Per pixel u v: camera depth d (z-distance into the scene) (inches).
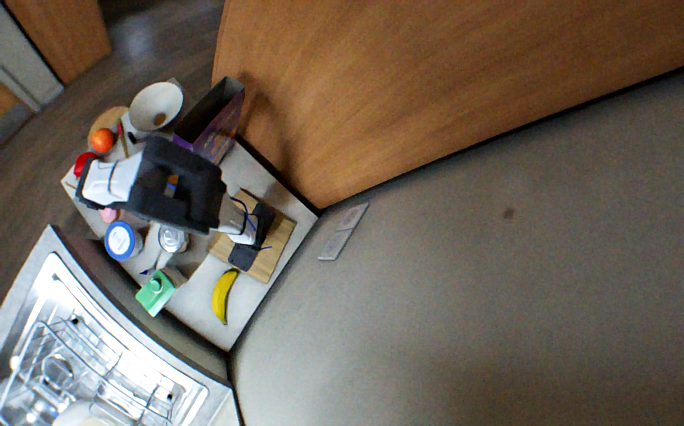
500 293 6.22
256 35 12.78
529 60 6.37
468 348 5.70
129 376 8.07
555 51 5.03
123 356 8.41
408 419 4.95
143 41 32.85
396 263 12.34
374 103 14.20
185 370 11.54
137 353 9.28
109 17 21.86
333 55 12.32
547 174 7.22
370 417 5.87
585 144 5.66
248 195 24.01
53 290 5.31
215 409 11.67
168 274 13.39
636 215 2.62
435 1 6.68
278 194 26.82
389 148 16.85
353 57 11.88
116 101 29.81
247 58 15.23
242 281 22.38
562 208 5.73
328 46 11.84
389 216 16.97
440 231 11.31
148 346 10.21
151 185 7.12
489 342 5.26
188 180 8.37
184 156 7.75
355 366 8.64
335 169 22.52
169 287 12.28
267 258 24.04
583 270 3.84
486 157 12.09
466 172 12.90
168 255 17.88
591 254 3.81
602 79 4.03
